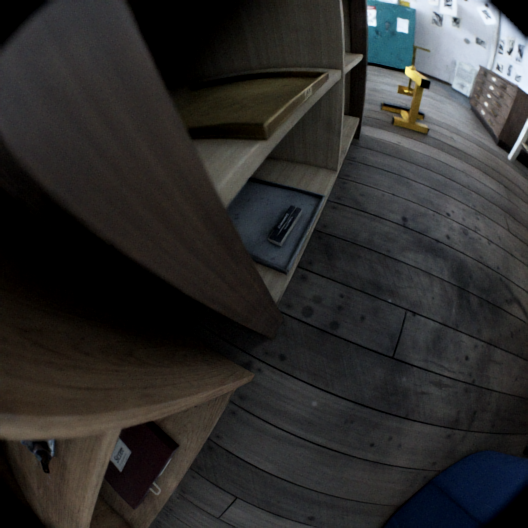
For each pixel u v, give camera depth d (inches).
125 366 6.06
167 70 15.86
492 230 18.61
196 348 16.25
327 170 22.07
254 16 8.27
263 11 7.64
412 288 18.78
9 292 3.04
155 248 3.59
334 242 23.14
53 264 8.82
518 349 10.48
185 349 13.93
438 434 10.74
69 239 20.76
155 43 11.83
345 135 25.21
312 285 21.37
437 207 22.48
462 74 38.53
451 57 37.85
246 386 17.85
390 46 50.55
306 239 18.35
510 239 16.92
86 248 24.04
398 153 28.70
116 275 25.41
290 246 18.19
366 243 22.30
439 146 28.61
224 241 5.76
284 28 8.93
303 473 12.52
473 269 17.46
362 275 20.72
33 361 2.34
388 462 11.05
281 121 6.46
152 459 10.11
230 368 15.78
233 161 5.99
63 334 4.51
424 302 17.77
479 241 18.65
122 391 4.48
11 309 2.71
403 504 7.16
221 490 12.25
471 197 21.91
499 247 17.21
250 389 17.66
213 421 12.77
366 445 12.74
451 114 35.97
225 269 6.38
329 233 23.81
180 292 24.03
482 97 26.27
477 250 18.25
